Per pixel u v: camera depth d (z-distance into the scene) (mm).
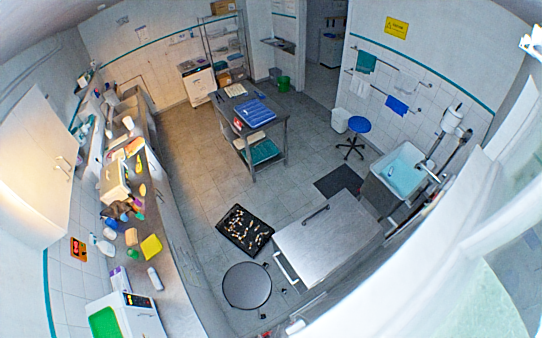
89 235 1069
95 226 1306
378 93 2358
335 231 1334
